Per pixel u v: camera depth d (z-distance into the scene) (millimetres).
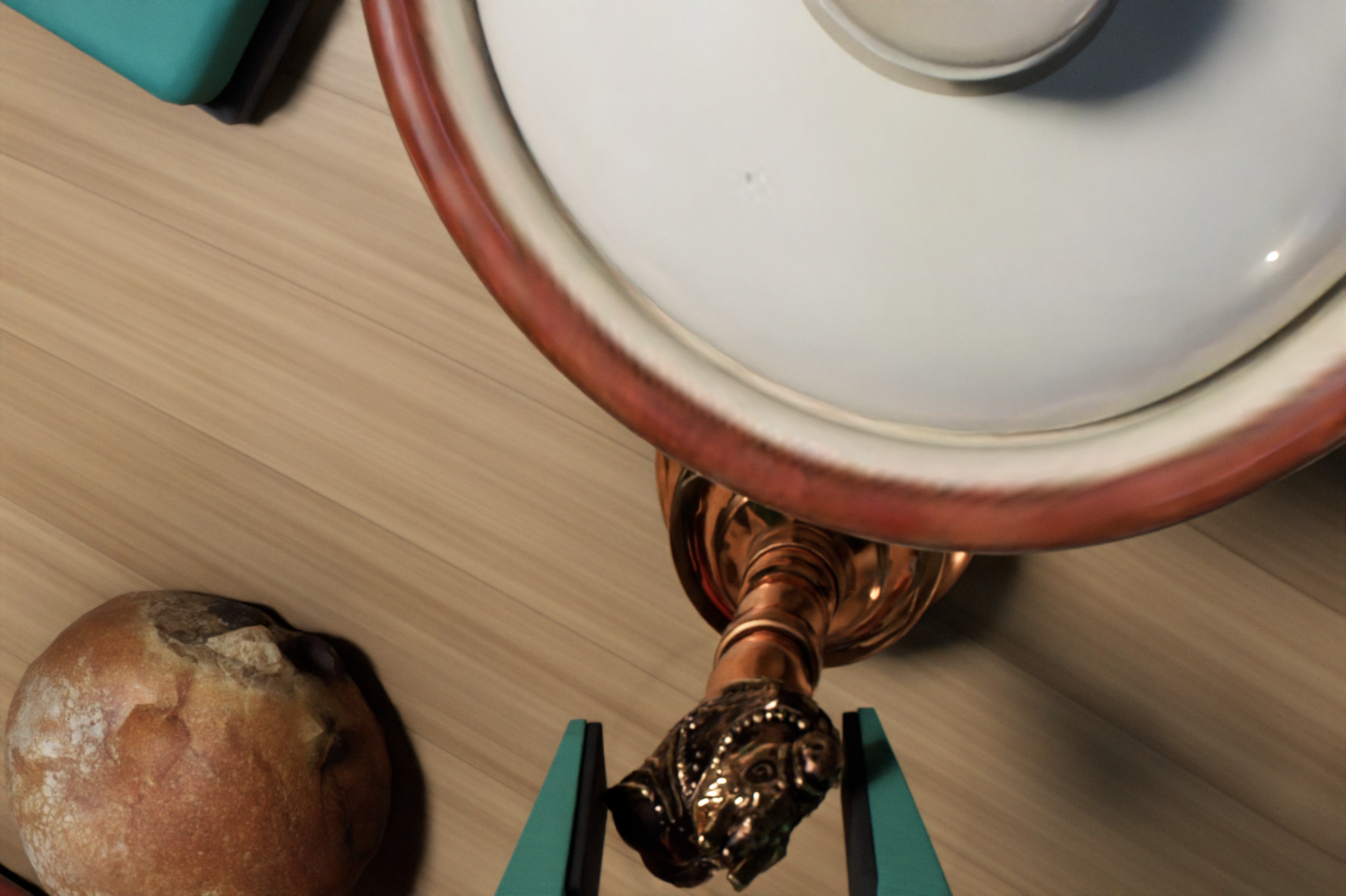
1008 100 103
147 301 348
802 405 144
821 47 112
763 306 131
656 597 300
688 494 250
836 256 121
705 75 121
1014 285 112
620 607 306
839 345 128
